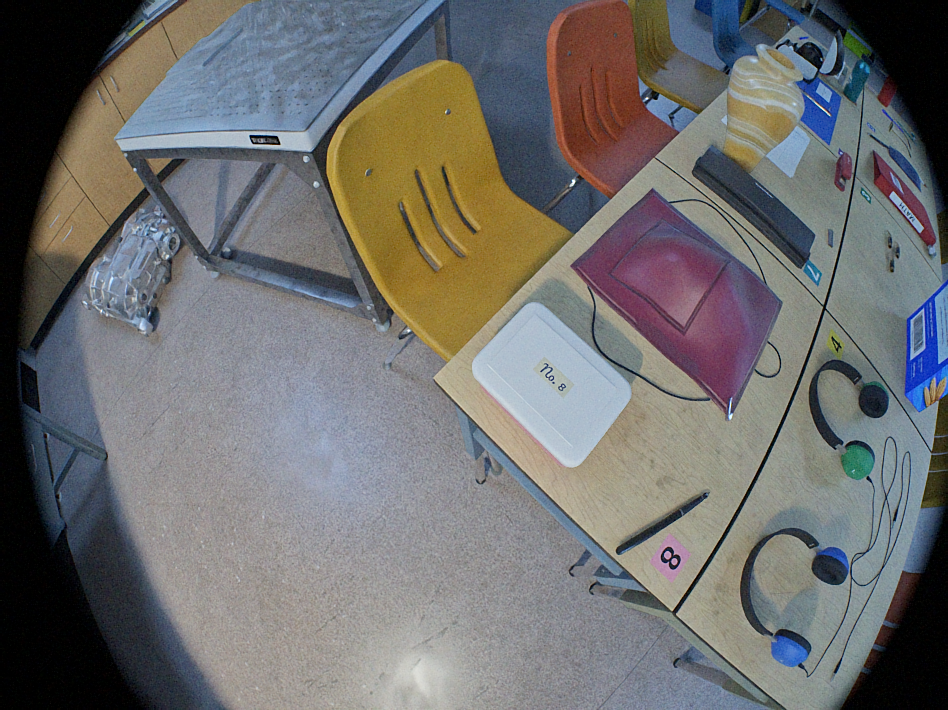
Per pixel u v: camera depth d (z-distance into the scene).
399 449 1.261
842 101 0.997
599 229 0.690
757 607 0.453
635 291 0.634
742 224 0.706
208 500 1.180
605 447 0.553
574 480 0.538
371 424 1.291
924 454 0.508
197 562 1.093
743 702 0.899
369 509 1.191
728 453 0.543
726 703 0.908
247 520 1.162
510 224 1.022
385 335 1.405
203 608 1.032
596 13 0.916
